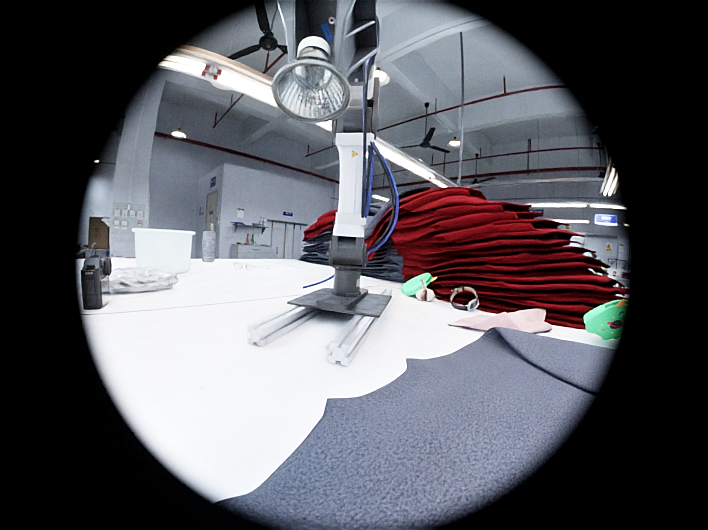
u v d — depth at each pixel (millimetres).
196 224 6946
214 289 711
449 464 143
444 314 620
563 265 593
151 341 326
